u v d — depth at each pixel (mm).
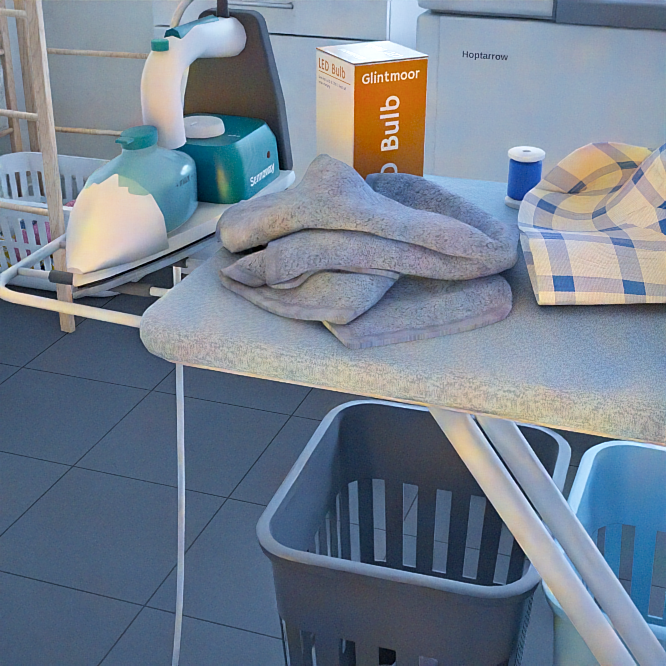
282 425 2464
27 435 2421
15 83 3519
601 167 873
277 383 2640
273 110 984
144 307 3026
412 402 687
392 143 881
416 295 750
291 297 736
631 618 932
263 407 2536
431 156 2537
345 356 681
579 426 643
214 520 2141
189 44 878
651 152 816
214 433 2432
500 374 657
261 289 759
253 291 756
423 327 706
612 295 728
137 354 2773
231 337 703
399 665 1330
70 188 3367
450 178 992
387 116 870
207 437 2417
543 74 2381
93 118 3603
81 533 2102
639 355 680
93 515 2154
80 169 3338
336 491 1606
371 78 851
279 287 745
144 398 2571
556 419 645
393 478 1643
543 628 1868
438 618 1277
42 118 2646
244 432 2436
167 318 725
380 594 1286
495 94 2432
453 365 667
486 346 690
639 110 2346
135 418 2489
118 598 1933
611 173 880
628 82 2330
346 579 1275
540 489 908
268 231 781
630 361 673
